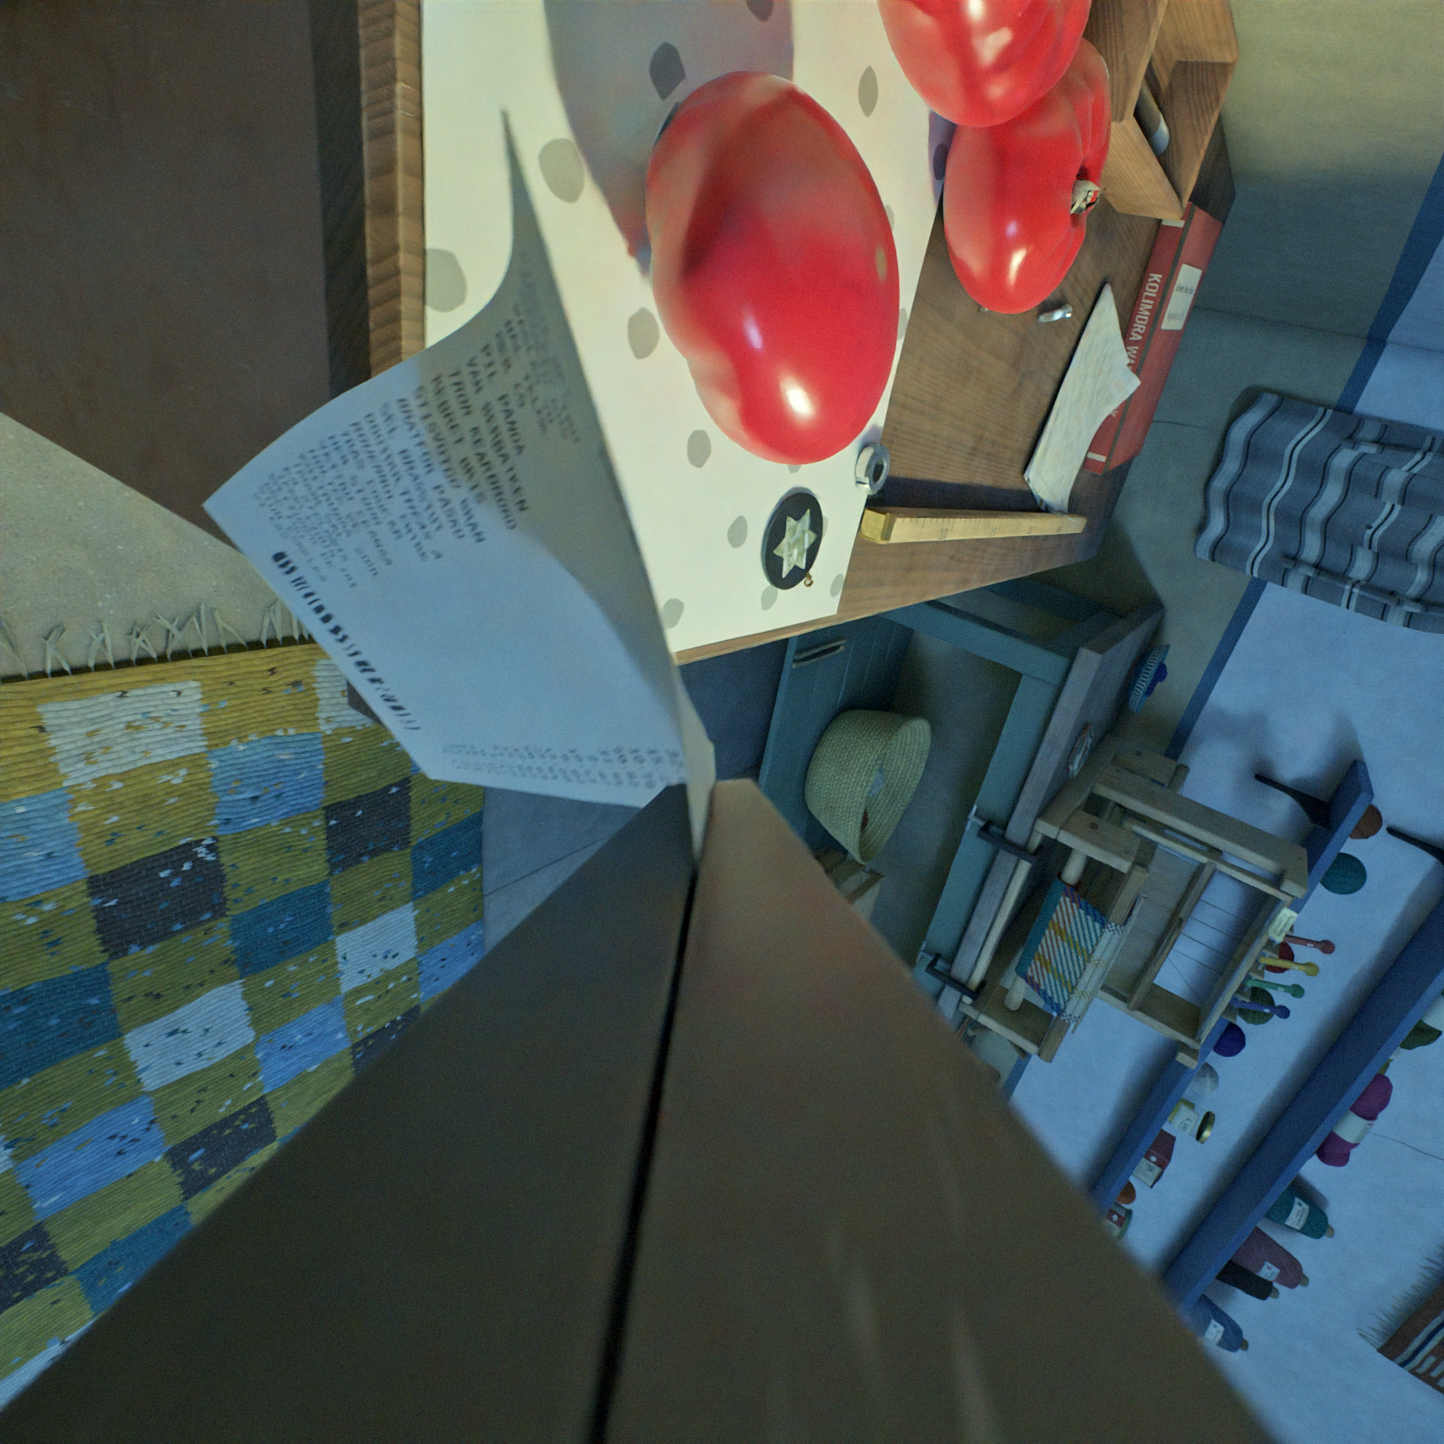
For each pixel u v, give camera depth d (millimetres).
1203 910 1891
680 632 333
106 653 741
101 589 720
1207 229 735
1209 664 1730
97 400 317
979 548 625
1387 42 546
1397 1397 1978
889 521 423
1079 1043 2177
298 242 220
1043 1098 2294
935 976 1496
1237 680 1709
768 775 1655
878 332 231
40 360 335
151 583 751
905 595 534
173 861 870
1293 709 1668
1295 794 1677
